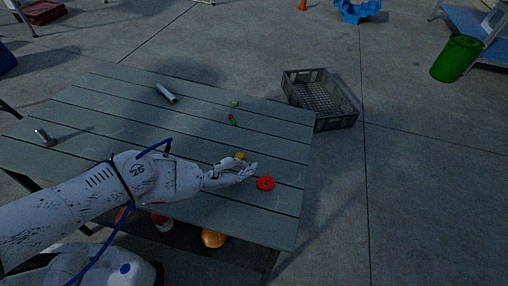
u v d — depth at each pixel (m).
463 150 1.770
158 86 0.908
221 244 0.948
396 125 1.885
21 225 0.304
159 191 0.474
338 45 2.714
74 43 2.210
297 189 0.697
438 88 2.312
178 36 2.489
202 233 0.943
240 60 2.297
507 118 2.094
